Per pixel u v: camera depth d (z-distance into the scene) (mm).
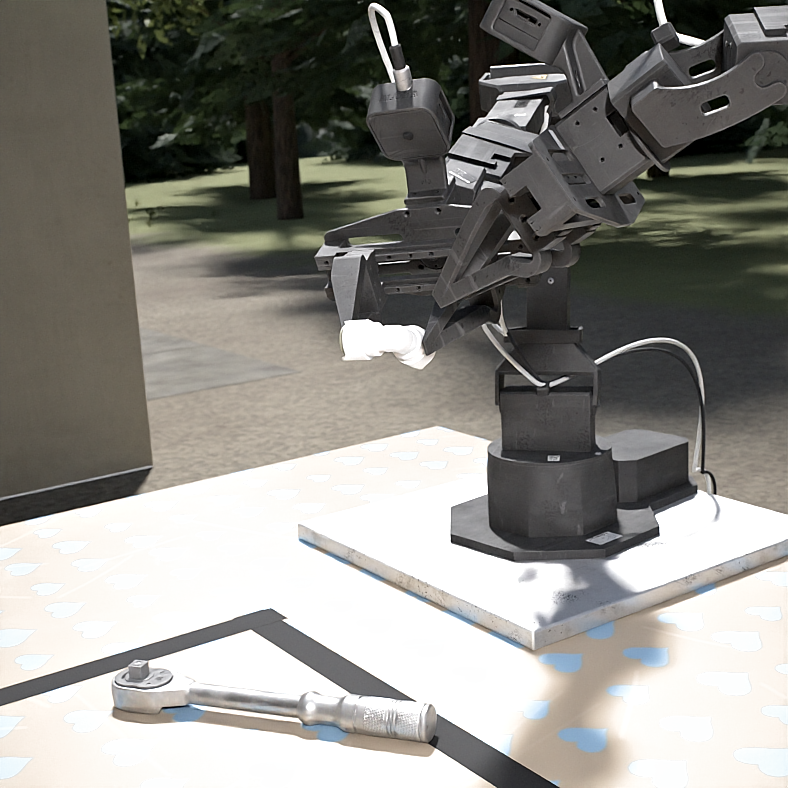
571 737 865
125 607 1146
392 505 1343
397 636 1048
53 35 4439
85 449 4745
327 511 1392
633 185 743
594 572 1119
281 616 1104
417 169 821
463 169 854
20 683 999
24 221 4482
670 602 1086
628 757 834
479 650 1012
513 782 811
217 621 1102
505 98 1084
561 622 1017
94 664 1027
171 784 833
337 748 868
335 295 781
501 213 725
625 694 923
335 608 1116
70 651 1056
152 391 6297
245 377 6510
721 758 826
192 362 7005
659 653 988
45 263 4549
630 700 913
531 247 662
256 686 971
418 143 800
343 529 1275
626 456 1284
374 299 816
